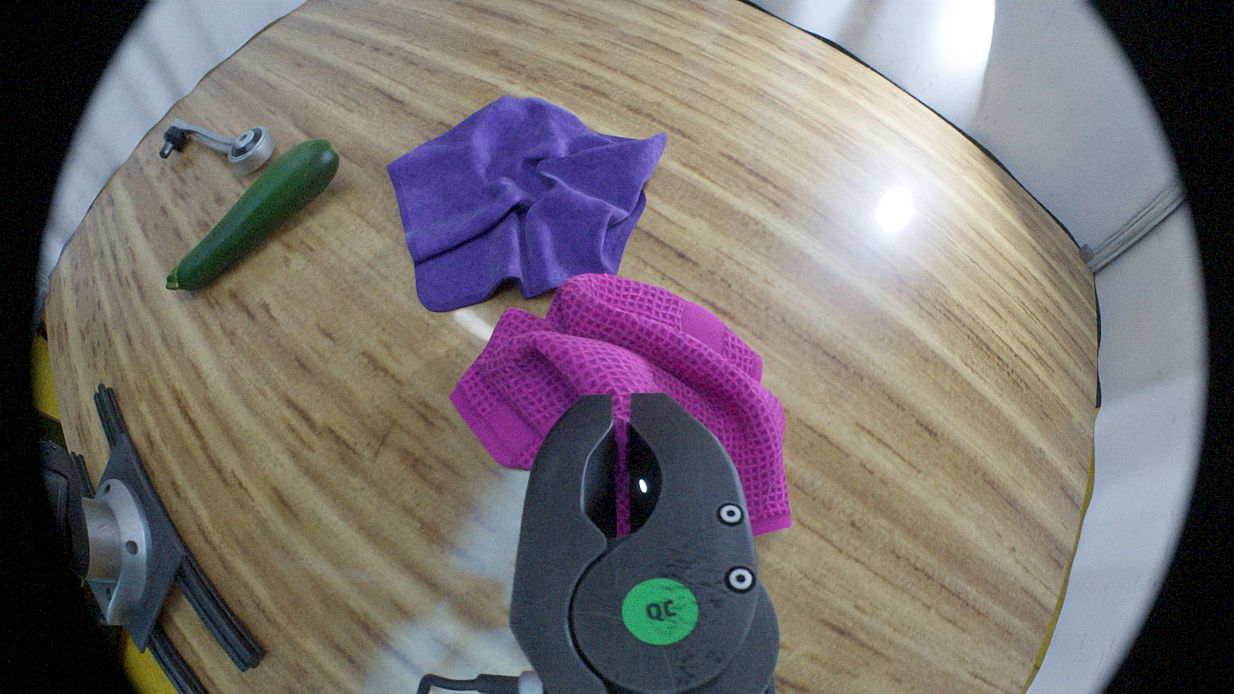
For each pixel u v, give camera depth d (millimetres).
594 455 147
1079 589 235
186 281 261
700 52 436
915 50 414
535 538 114
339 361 280
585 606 98
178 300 282
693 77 415
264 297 291
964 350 328
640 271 323
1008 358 331
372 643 218
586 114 379
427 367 284
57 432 549
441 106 373
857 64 475
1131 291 319
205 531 223
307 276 300
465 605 235
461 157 333
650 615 95
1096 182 341
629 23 449
